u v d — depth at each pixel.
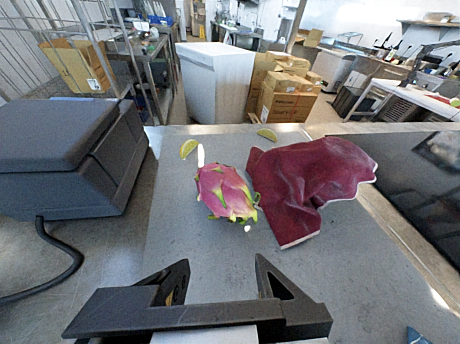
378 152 0.425
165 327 0.052
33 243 0.187
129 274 0.179
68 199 0.172
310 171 0.244
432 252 0.239
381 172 0.362
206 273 0.188
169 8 2.686
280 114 1.765
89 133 0.164
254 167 0.291
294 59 1.830
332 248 0.227
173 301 0.079
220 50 1.424
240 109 1.965
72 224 0.209
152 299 0.061
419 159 0.426
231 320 0.053
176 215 0.236
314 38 2.511
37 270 0.170
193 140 0.346
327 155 0.222
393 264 0.219
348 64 3.222
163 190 0.265
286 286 0.086
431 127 0.628
